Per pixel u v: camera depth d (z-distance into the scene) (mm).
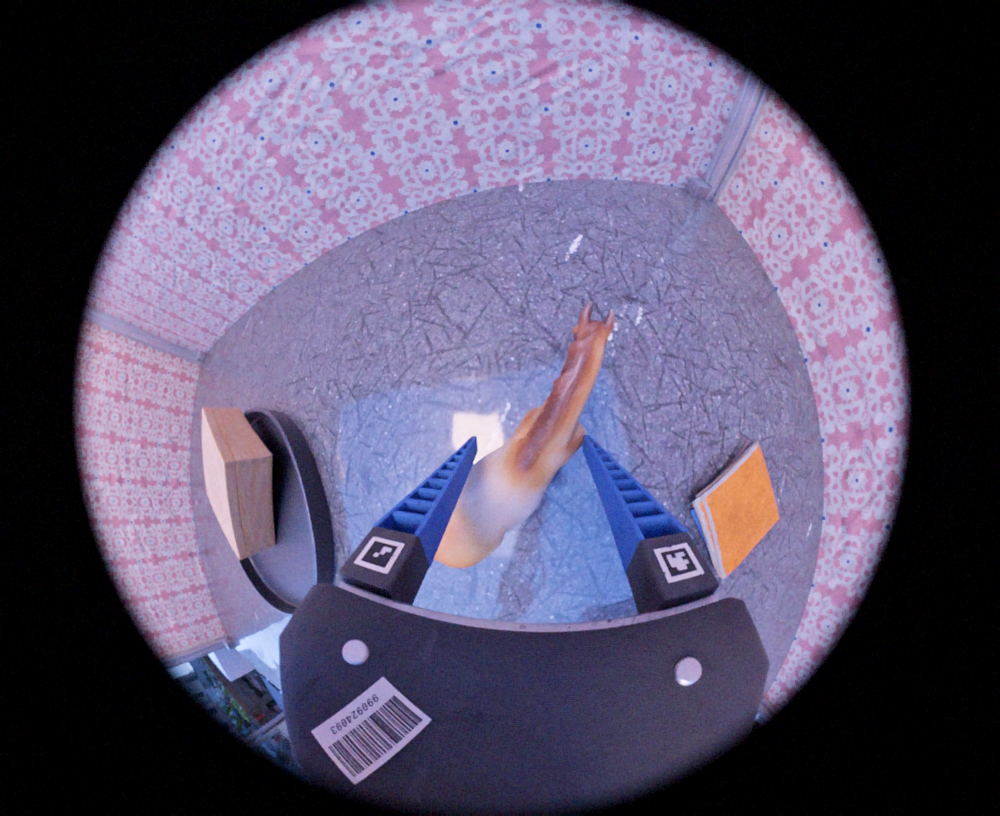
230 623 273
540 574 215
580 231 290
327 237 365
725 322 225
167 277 176
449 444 261
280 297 410
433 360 285
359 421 289
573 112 183
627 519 67
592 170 296
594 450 119
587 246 283
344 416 296
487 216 327
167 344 338
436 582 231
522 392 259
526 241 301
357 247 376
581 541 216
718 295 233
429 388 279
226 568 306
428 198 348
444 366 281
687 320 238
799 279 145
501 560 226
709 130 125
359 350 313
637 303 254
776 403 187
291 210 264
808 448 155
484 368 272
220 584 305
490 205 333
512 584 218
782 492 160
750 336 213
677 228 265
